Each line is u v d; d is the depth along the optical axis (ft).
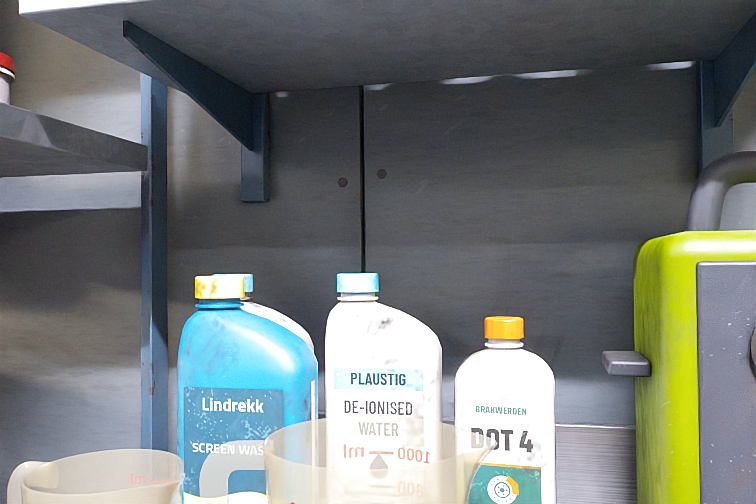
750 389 1.390
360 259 2.383
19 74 2.728
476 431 1.873
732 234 1.436
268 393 1.629
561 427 2.161
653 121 2.162
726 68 1.928
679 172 2.142
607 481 2.126
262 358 1.639
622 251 2.178
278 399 1.623
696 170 2.130
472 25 1.739
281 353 1.643
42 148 1.894
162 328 2.425
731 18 1.707
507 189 2.266
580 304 2.205
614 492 2.121
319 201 2.422
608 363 1.629
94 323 2.629
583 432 2.145
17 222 2.719
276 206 2.460
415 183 2.340
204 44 1.869
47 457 2.668
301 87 2.332
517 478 1.838
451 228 2.308
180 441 1.687
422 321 2.326
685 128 2.140
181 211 2.549
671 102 2.151
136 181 2.596
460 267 2.299
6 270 2.727
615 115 2.190
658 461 1.527
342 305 2.007
